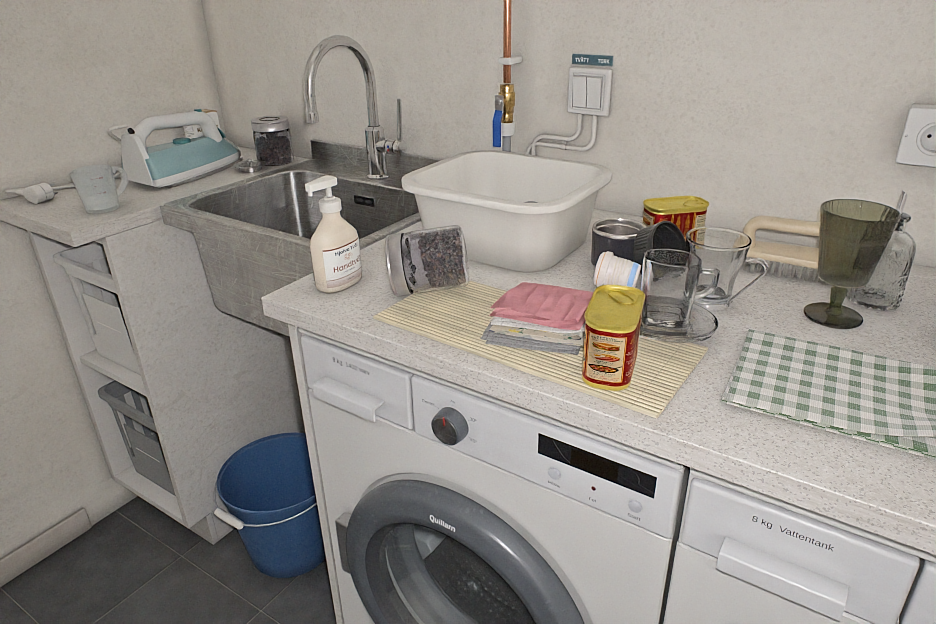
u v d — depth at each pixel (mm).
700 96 1109
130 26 1556
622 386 720
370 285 991
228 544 1708
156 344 1429
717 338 831
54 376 1599
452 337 837
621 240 980
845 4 951
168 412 1496
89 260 1568
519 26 1239
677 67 1111
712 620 774
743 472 628
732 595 743
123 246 1315
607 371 713
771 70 1036
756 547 696
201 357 1537
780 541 677
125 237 1314
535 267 1018
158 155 1446
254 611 1526
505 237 1001
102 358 1608
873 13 937
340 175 1530
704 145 1136
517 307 872
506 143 1303
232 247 1310
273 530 1502
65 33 1443
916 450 627
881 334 833
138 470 1767
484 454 877
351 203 1523
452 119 1403
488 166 1231
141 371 1424
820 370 743
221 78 1760
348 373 974
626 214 1259
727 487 691
